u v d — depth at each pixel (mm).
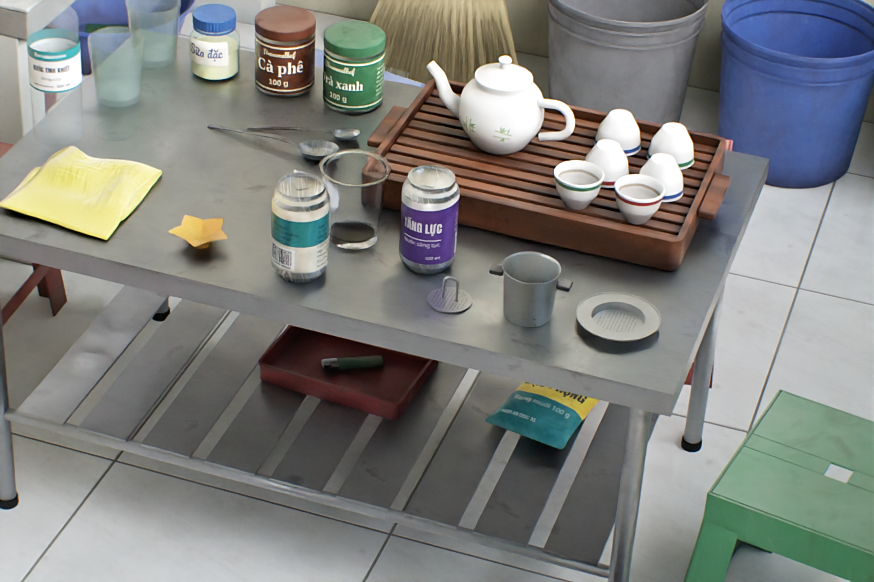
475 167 2458
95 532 2597
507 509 2425
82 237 2348
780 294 3149
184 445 2496
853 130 3399
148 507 2644
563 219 2355
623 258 2356
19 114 2961
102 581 2520
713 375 2958
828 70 3272
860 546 2234
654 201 2335
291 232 2245
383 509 2417
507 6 3762
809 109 3322
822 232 3311
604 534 2395
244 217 2403
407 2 3602
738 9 3461
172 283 2298
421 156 2474
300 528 2625
